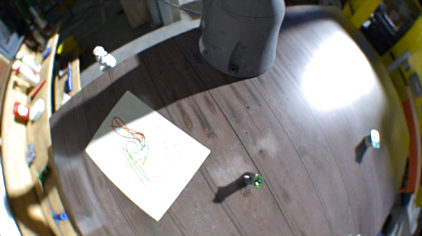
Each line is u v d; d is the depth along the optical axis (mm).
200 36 436
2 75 261
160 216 295
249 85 388
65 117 360
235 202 307
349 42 488
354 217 262
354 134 349
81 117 361
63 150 330
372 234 206
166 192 313
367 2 463
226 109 368
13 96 393
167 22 1415
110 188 310
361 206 271
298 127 356
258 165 331
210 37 344
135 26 1431
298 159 333
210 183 320
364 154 327
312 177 318
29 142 467
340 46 466
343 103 380
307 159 332
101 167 323
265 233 281
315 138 348
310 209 292
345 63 435
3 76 273
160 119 360
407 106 476
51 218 361
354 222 255
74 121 357
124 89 384
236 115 364
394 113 378
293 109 370
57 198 403
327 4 1433
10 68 321
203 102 373
